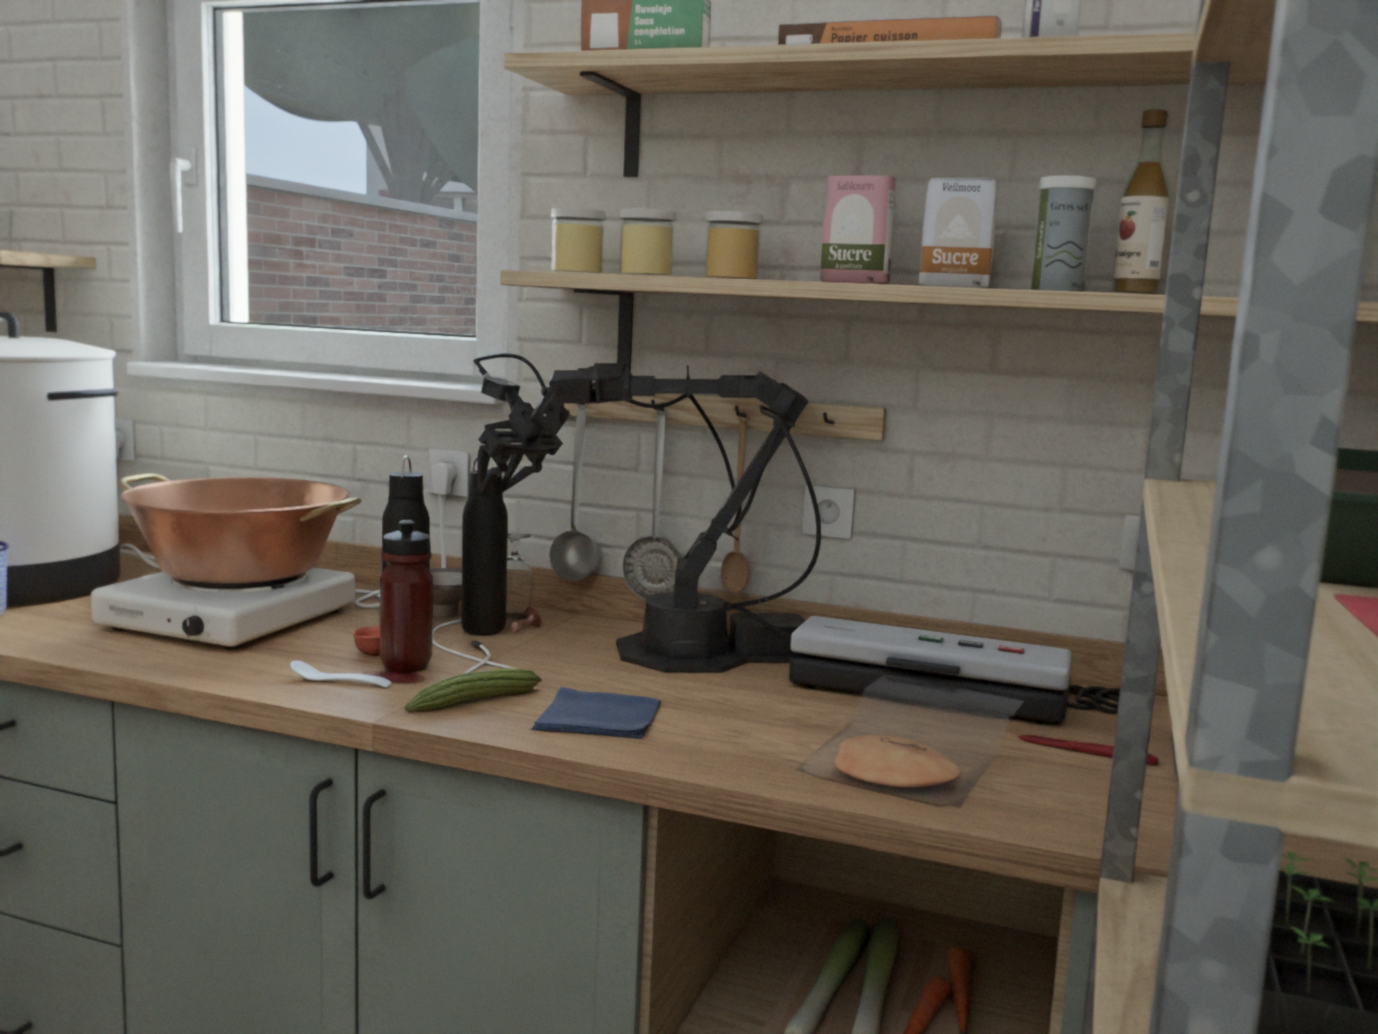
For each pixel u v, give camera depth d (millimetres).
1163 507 855
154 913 1665
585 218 1855
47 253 2324
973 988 1681
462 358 2126
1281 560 336
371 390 2072
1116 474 1711
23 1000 1784
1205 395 1656
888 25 1609
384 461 2132
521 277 1755
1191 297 981
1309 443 329
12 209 2338
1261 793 347
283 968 1599
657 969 1450
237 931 1617
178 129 2261
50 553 1919
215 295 2313
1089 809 1303
